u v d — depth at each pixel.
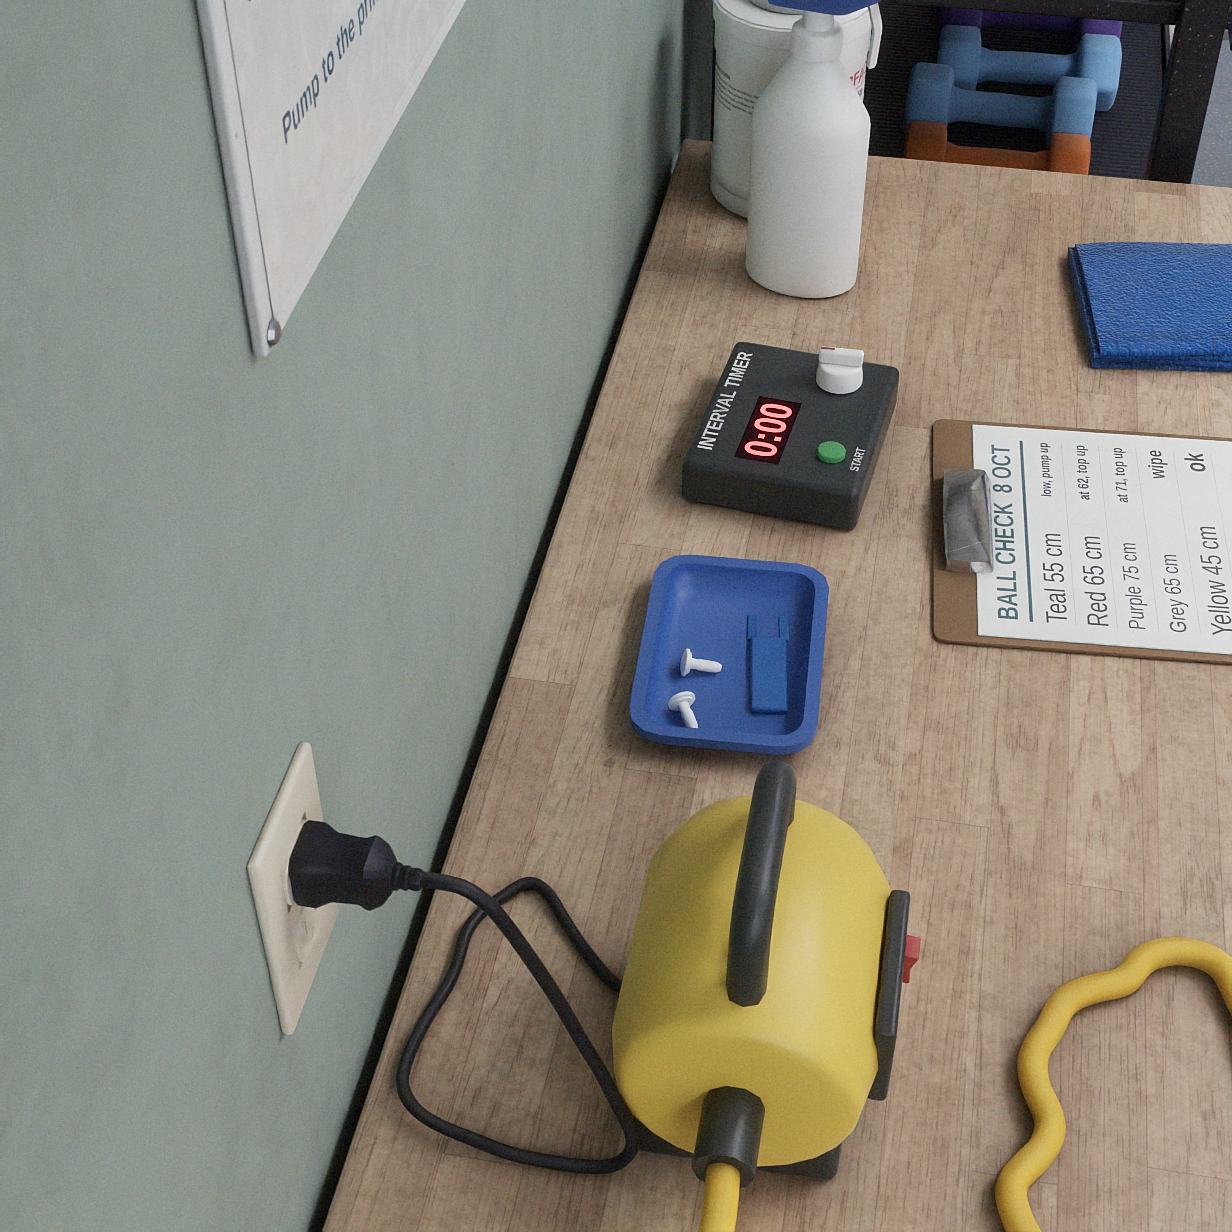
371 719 0.912
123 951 0.638
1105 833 1.072
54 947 0.582
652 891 0.911
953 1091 0.950
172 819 0.668
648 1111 0.879
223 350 0.661
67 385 0.543
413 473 0.933
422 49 0.833
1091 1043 0.970
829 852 0.898
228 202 0.646
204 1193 0.753
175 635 0.649
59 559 0.552
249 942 0.770
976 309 1.455
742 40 1.447
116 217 0.562
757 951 0.812
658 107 1.556
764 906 0.810
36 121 0.506
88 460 0.563
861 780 1.102
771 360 1.347
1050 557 1.237
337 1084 0.934
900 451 1.327
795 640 1.180
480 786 1.100
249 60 0.633
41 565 0.541
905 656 1.177
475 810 1.087
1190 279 1.447
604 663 1.174
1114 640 1.180
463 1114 0.941
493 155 1.015
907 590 1.222
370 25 0.756
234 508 0.691
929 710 1.143
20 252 0.506
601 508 1.283
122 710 0.612
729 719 1.133
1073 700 1.149
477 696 1.144
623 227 1.458
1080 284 1.454
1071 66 1.985
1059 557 1.237
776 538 1.260
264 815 0.769
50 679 0.556
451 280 0.960
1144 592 1.212
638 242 1.540
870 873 0.910
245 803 0.744
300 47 0.680
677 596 1.208
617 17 1.324
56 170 0.520
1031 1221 0.882
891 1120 0.938
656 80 1.528
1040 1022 0.963
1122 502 1.278
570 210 1.243
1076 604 1.204
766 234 1.441
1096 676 1.164
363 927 0.946
